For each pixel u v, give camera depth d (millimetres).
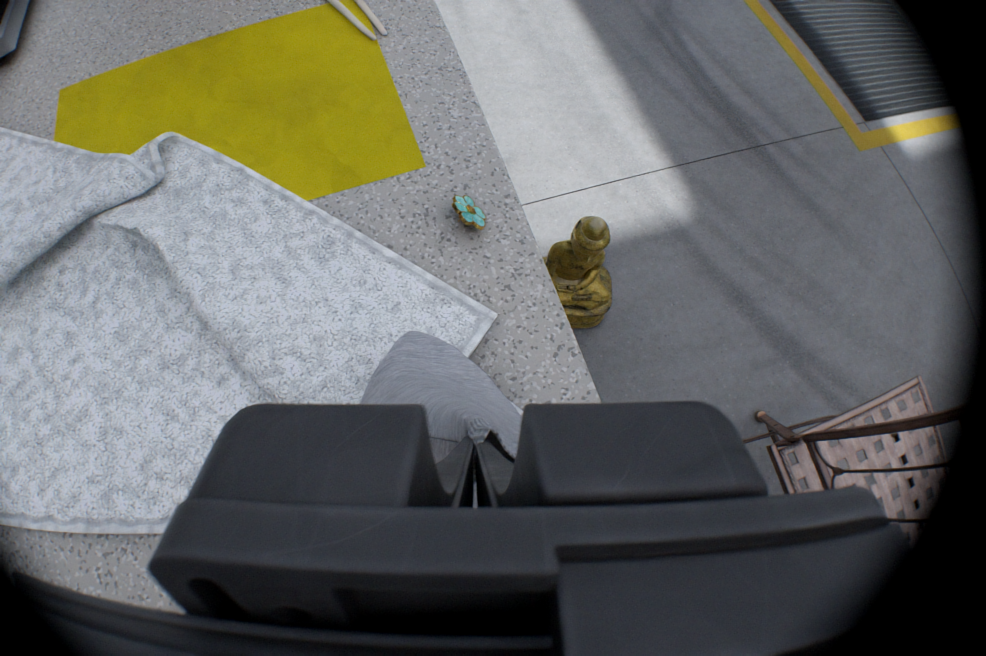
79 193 303
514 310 298
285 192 328
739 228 1336
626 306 1247
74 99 375
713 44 1632
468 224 306
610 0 1717
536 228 1338
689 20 1681
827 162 1432
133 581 237
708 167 1418
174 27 406
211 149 344
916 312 1229
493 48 1611
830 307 1239
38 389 275
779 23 1693
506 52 1603
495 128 1475
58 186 334
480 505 120
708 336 1213
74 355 284
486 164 341
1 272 274
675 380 1170
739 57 1609
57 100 376
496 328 294
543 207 1364
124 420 268
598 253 955
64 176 338
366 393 236
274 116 360
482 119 357
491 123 1483
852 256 1300
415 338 268
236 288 285
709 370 1179
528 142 1454
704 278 1276
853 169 1423
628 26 1660
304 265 303
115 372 280
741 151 1443
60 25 419
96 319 293
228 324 272
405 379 225
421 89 369
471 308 294
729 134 1469
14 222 323
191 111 364
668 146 1448
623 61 1589
